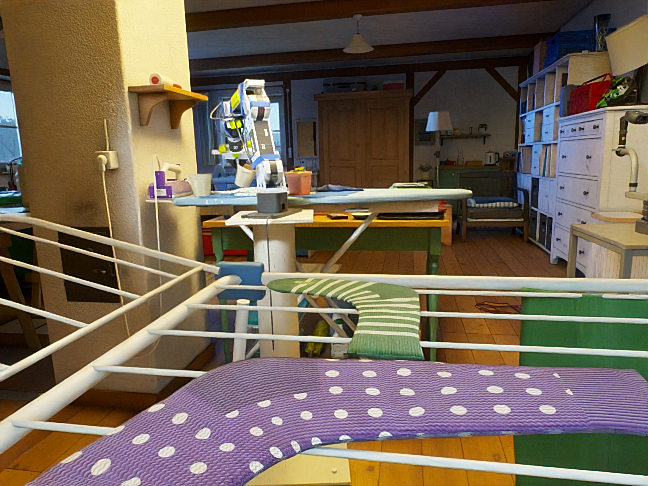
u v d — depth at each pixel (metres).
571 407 0.237
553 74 4.680
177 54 2.093
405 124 6.997
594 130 3.308
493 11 4.874
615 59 3.091
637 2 3.721
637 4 3.721
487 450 1.626
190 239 2.228
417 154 7.620
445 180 7.222
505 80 7.164
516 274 3.936
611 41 3.068
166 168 1.805
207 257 5.010
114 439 0.222
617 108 3.055
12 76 1.792
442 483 1.470
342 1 4.335
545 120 4.709
